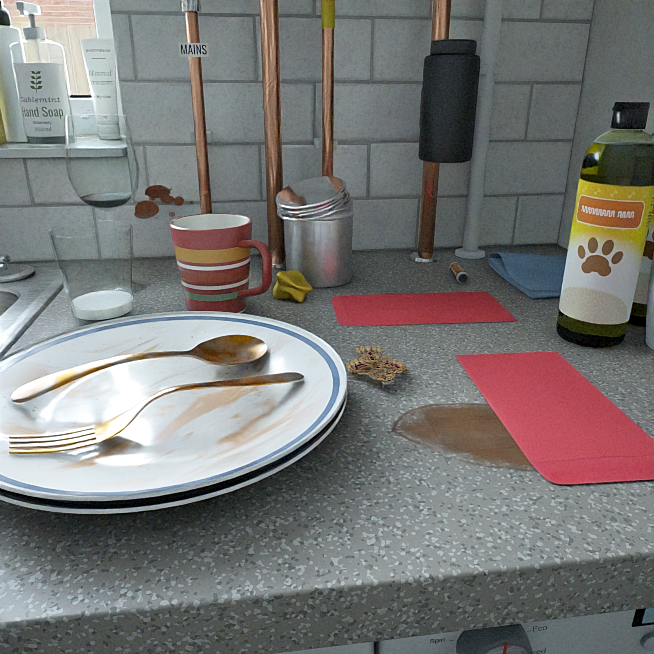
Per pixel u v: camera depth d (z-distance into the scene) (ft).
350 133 2.619
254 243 1.875
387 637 0.978
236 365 1.559
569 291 1.768
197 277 1.919
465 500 1.118
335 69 2.512
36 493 0.963
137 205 2.599
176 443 1.215
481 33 2.539
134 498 0.959
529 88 2.656
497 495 1.132
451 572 0.951
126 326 1.684
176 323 1.717
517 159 2.770
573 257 1.735
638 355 1.730
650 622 1.380
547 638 1.360
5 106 2.573
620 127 1.590
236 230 1.882
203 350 1.534
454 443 1.298
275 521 1.063
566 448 1.270
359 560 0.975
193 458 1.166
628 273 1.676
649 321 1.763
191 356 1.477
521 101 2.672
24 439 1.196
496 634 1.260
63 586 0.923
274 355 1.561
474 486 1.157
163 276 2.450
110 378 1.487
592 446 1.276
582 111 2.700
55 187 2.532
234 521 1.062
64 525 1.052
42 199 2.543
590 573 0.988
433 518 1.071
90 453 1.181
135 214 2.613
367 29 2.472
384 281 2.392
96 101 2.765
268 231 2.560
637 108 1.558
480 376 1.588
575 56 2.632
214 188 2.626
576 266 1.727
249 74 2.472
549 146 2.768
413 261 2.671
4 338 1.805
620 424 1.361
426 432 1.333
